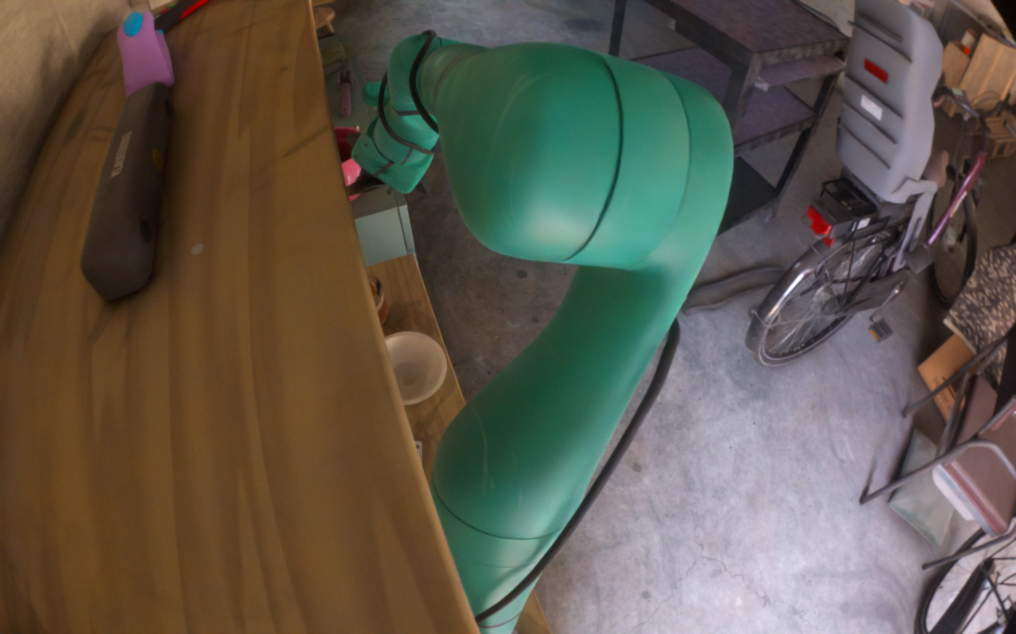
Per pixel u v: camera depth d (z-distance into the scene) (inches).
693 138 7.07
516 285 80.91
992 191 100.85
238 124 11.40
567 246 7.64
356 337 8.25
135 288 8.56
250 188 10.12
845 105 40.38
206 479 6.99
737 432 68.02
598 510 63.33
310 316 8.46
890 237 50.52
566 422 10.09
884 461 63.90
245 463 7.15
